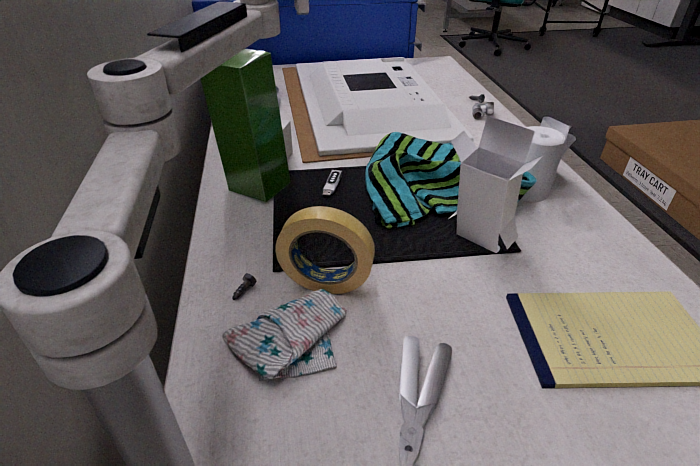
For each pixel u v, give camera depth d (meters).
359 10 1.249
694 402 0.457
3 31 0.336
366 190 0.758
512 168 0.577
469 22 4.550
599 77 3.314
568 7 5.067
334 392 0.466
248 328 0.507
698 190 1.809
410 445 0.412
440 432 0.433
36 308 0.169
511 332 0.528
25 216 0.341
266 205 0.730
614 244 0.653
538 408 0.452
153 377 0.235
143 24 0.709
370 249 0.526
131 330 0.199
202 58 0.341
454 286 0.586
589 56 3.697
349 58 1.323
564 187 0.772
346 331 0.529
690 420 0.442
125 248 0.197
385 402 0.457
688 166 1.953
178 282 0.771
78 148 0.441
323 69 1.109
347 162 0.840
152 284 0.629
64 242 0.194
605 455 0.416
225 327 0.533
